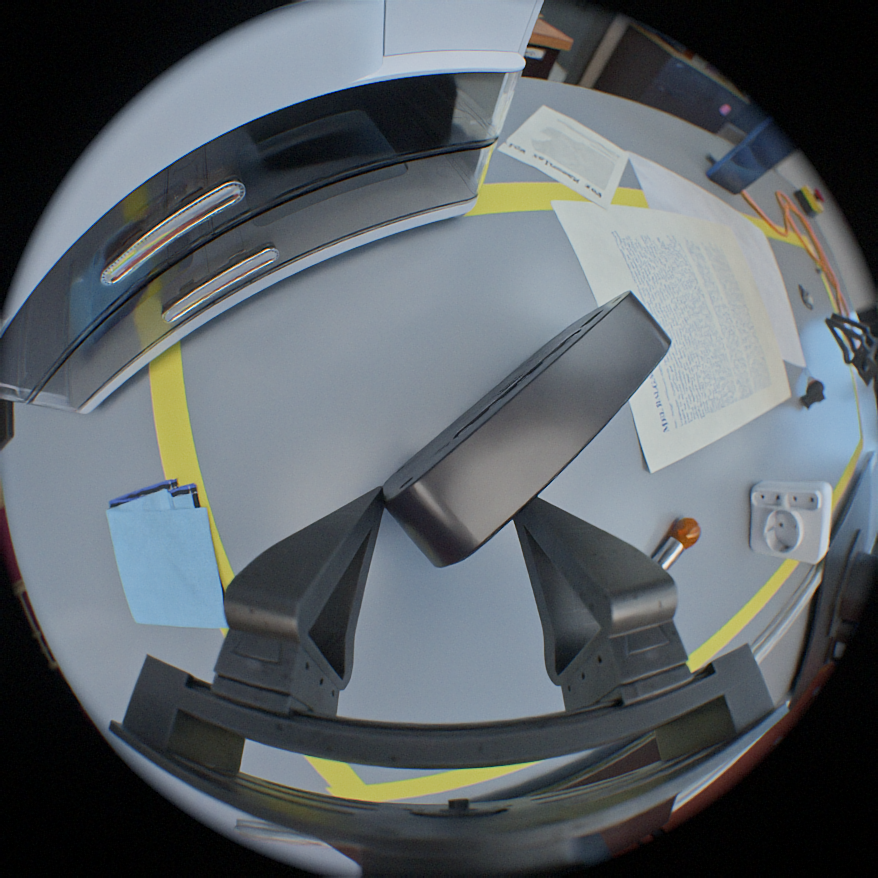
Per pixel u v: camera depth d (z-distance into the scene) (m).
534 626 0.187
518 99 0.221
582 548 0.081
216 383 0.173
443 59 0.069
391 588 0.179
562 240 0.208
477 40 0.066
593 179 0.218
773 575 0.222
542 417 0.113
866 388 0.320
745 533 0.216
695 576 0.205
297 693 0.051
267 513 0.173
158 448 0.165
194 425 0.170
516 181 0.208
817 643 0.213
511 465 0.110
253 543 0.170
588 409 0.115
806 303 0.263
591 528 0.091
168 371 0.169
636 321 0.122
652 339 0.121
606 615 0.061
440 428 0.188
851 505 0.234
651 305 0.213
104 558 0.151
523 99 0.221
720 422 0.214
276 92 0.055
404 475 0.139
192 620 0.148
